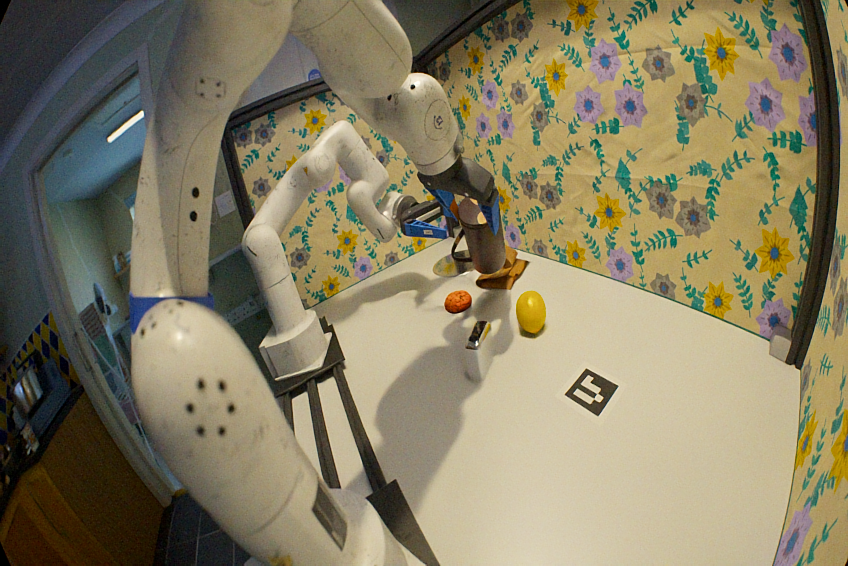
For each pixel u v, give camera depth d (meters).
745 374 0.237
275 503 0.123
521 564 0.216
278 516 0.124
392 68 0.236
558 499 0.261
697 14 0.203
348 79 0.239
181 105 0.139
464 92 0.808
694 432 0.234
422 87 0.286
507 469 0.317
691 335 0.354
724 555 0.105
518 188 0.766
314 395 0.510
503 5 0.511
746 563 0.078
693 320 0.376
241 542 0.115
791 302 0.187
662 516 0.185
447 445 0.376
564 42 0.458
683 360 0.327
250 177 0.765
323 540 0.149
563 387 0.393
